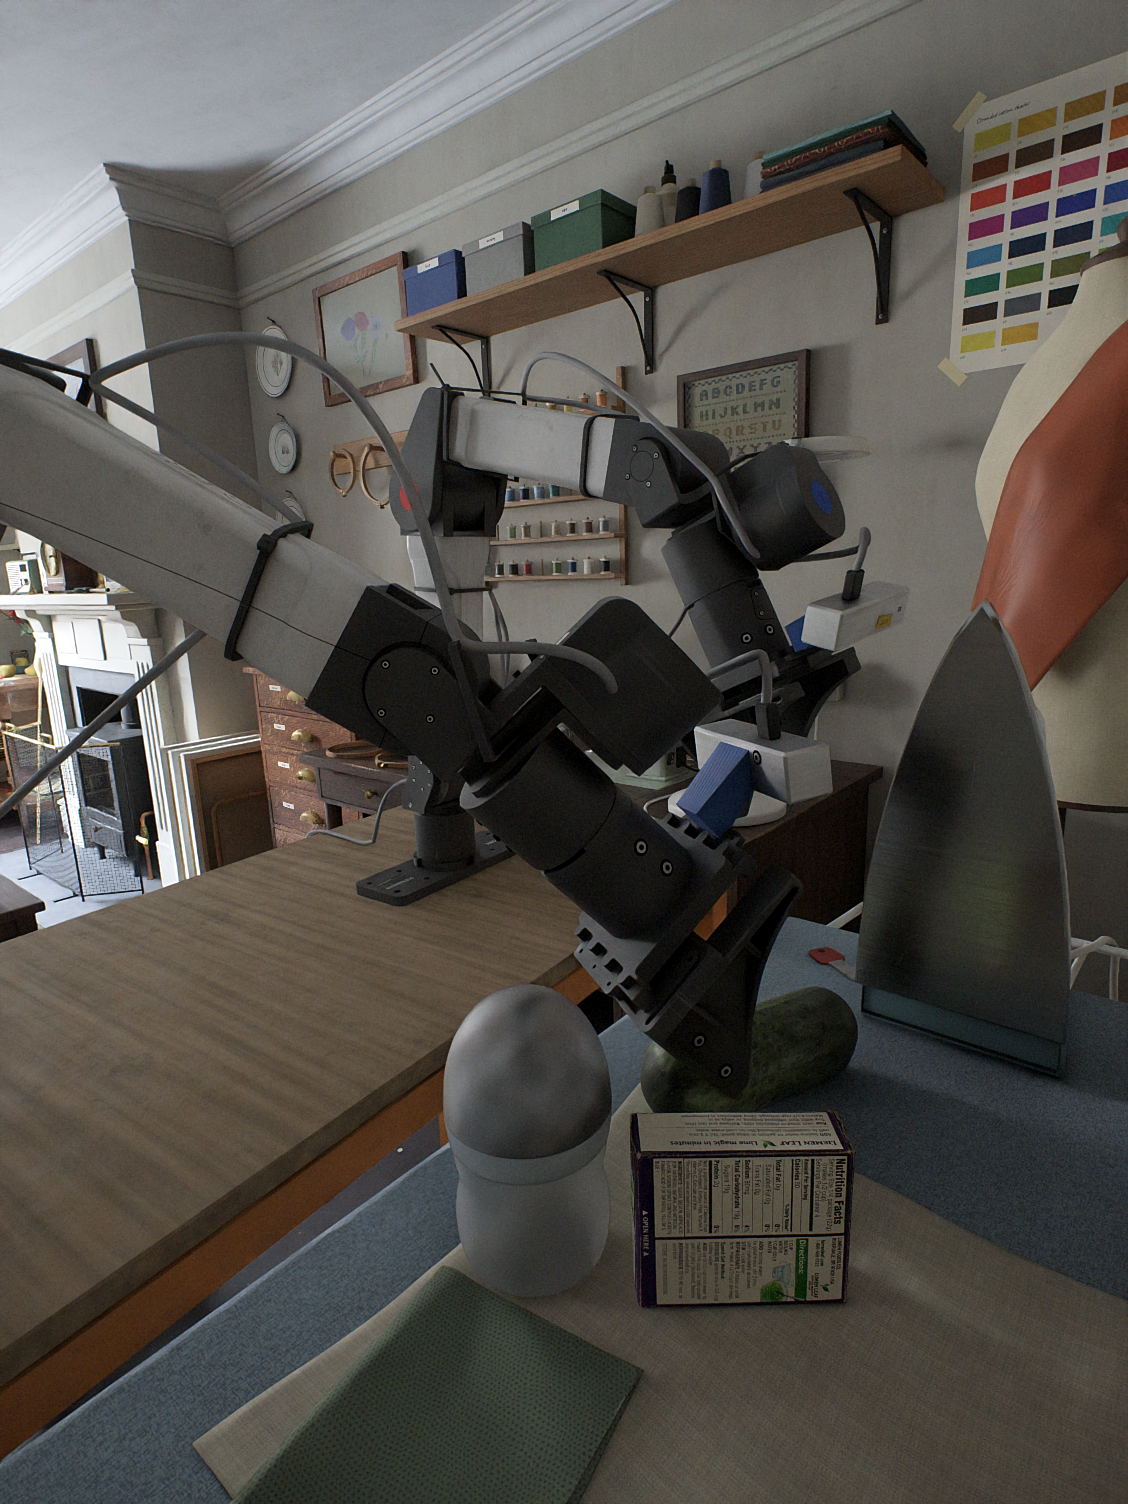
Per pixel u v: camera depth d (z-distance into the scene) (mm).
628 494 595
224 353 2856
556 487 2068
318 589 336
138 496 335
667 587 1961
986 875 466
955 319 1464
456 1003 604
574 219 1692
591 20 1771
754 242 1593
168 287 2678
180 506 336
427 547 325
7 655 4457
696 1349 320
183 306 2735
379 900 798
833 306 1595
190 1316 1355
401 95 2097
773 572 1780
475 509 760
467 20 1858
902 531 1592
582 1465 279
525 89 1953
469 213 2134
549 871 384
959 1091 469
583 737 361
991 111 1373
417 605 386
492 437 685
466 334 2124
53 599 3053
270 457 2890
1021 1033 481
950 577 1552
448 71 1996
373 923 748
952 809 472
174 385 2743
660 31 1714
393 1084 517
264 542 333
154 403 2702
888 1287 344
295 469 2845
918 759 479
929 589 1580
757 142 1629
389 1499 270
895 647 1642
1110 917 1487
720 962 375
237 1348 329
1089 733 1034
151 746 3107
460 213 2153
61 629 3501
